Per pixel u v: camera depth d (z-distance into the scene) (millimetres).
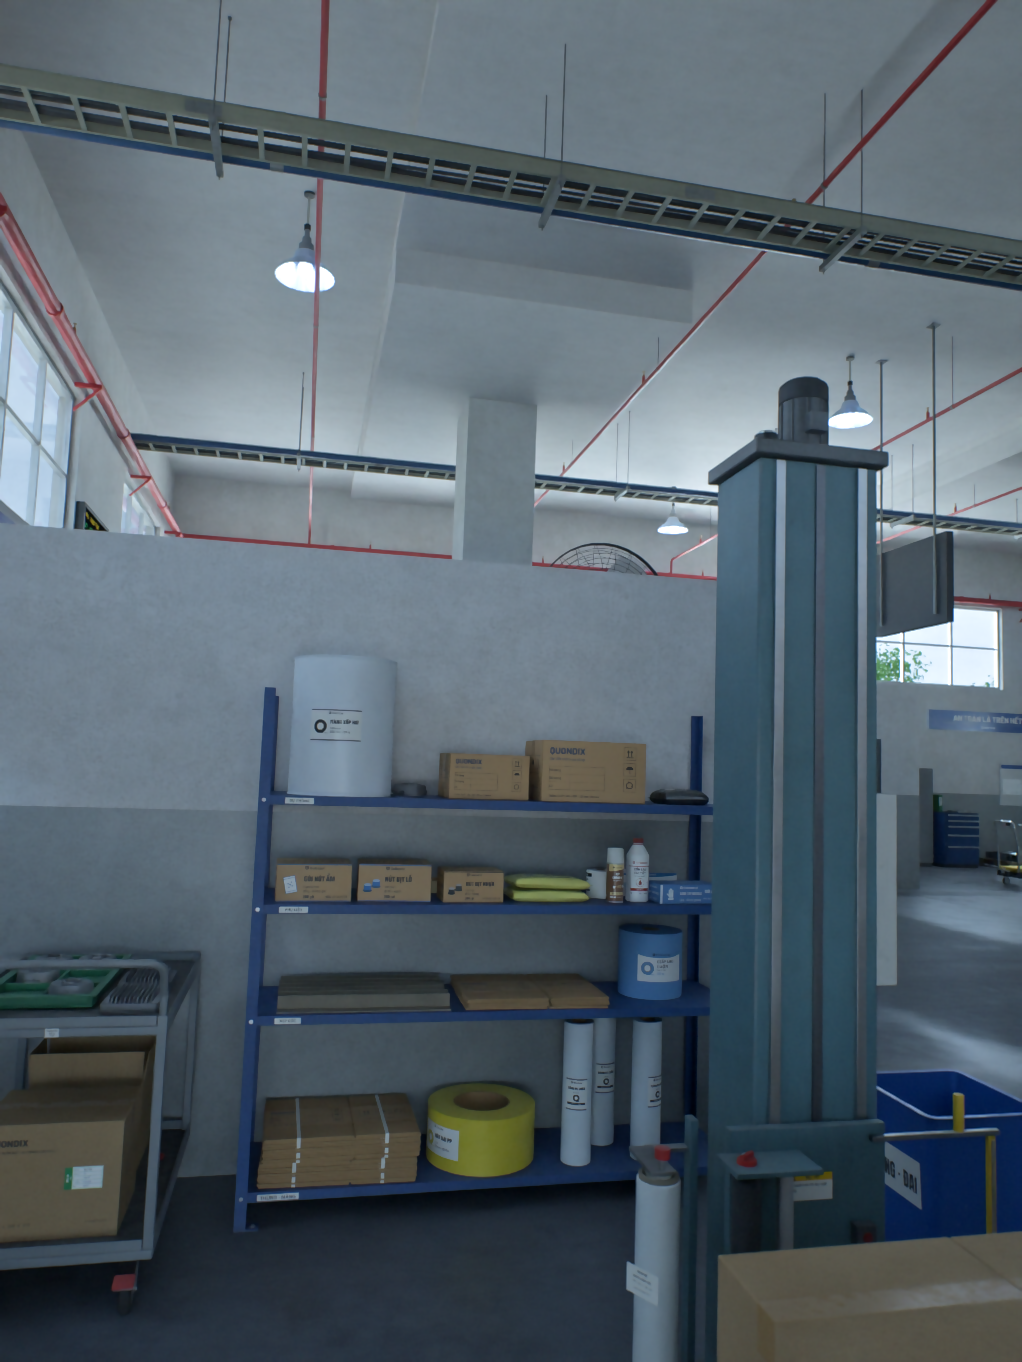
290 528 16042
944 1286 1336
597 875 3705
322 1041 3693
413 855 3825
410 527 16484
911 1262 1400
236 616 3752
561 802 3534
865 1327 1230
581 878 3966
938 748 18353
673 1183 2138
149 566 3697
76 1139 2697
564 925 3934
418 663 3892
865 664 2334
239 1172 3163
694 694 4140
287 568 3809
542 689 3995
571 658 4033
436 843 3848
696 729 4114
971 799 18418
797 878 2263
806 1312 1259
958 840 17575
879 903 2315
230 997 3634
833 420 10557
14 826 3521
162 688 3671
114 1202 2705
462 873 3466
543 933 3913
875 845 2314
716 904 2440
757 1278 1341
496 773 3572
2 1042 3455
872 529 2382
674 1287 2118
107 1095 2921
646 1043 3572
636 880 3636
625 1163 3514
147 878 3604
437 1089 3771
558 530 17058
